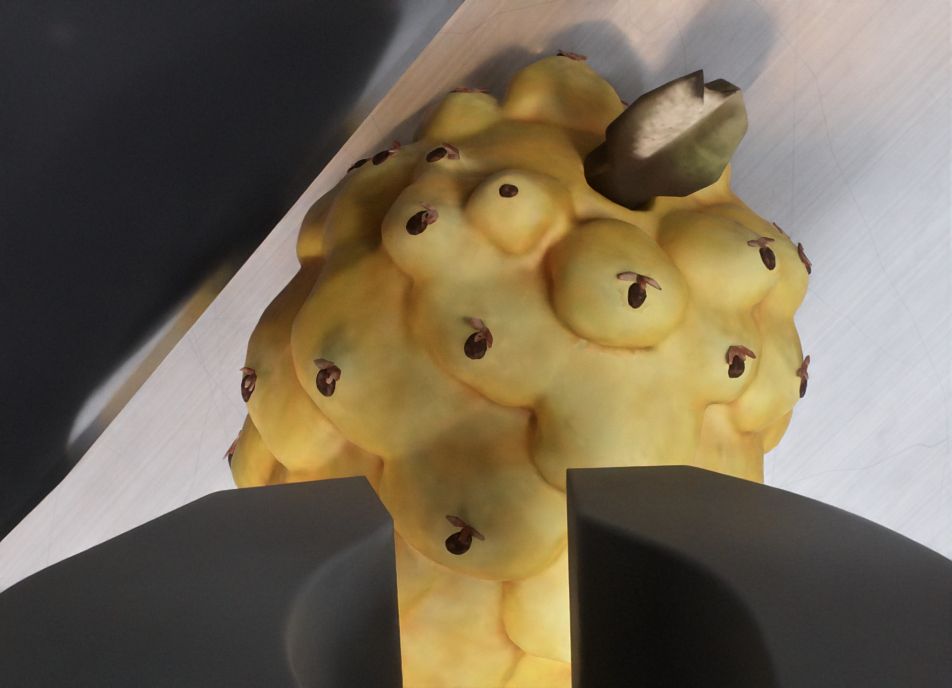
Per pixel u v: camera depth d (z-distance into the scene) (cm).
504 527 20.3
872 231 25.6
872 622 10.9
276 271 27.5
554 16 25.8
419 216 20.1
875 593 11.3
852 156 25.5
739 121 19.7
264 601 11.7
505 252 20.0
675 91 19.6
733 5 25.3
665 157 20.4
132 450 28.5
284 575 12.3
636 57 25.7
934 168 25.3
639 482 15.3
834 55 25.2
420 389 20.1
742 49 25.4
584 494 14.8
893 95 25.2
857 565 11.9
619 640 13.5
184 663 10.7
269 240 27.4
